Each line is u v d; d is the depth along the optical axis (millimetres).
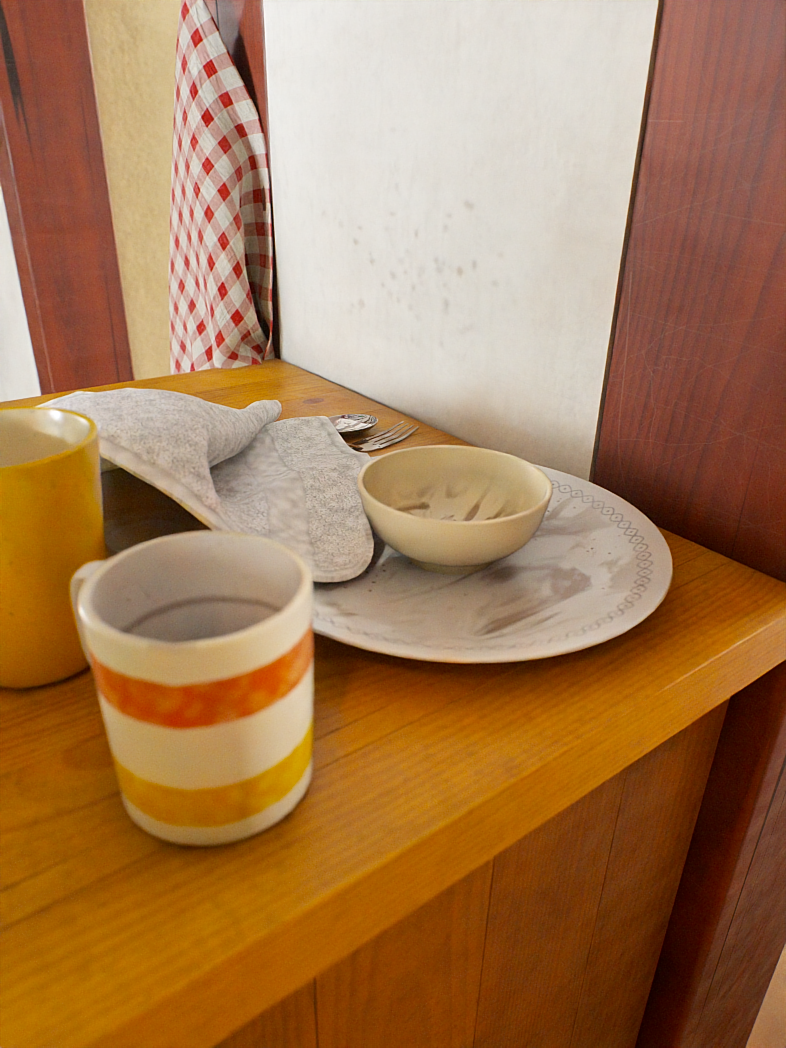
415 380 726
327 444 631
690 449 510
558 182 539
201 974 248
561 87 517
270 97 797
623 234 509
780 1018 1131
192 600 325
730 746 547
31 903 269
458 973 428
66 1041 229
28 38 1580
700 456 506
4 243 1878
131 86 1771
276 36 761
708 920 607
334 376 838
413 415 743
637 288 511
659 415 523
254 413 609
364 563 442
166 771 271
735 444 484
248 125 827
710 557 502
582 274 543
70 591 322
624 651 408
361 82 677
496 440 658
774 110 415
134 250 1909
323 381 837
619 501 521
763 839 594
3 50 1563
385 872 291
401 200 676
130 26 1726
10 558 330
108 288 1856
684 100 453
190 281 902
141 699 257
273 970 271
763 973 781
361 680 382
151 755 269
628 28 469
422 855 302
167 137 1858
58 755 332
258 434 636
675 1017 667
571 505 533
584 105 507
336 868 284
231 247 838
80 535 349
